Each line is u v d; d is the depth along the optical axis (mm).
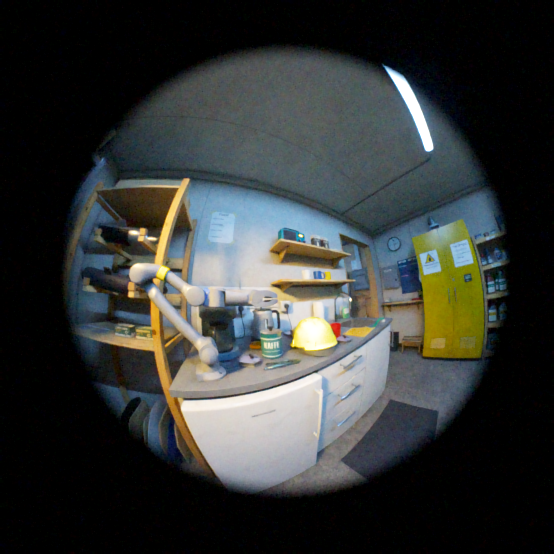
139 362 418
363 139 636
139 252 590
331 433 381
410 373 834
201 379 276
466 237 583
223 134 601
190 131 478
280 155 886
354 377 543
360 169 967
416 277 1494
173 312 304
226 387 271
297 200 1456
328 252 1239
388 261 2032
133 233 352
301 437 278
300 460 222
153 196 417
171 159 637
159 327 314
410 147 528
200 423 169
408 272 1654
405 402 499
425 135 321
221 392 255
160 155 545
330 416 412
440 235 918
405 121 332
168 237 398
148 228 645
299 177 1158
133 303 509
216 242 924
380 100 270
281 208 1310
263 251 1105
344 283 1311
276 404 294
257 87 298
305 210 1485
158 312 326
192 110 329
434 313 959
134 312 501
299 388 347
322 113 488
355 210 1689
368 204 1512
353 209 1670
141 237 356
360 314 2524
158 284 346
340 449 318
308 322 593
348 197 1428
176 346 615
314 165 997
